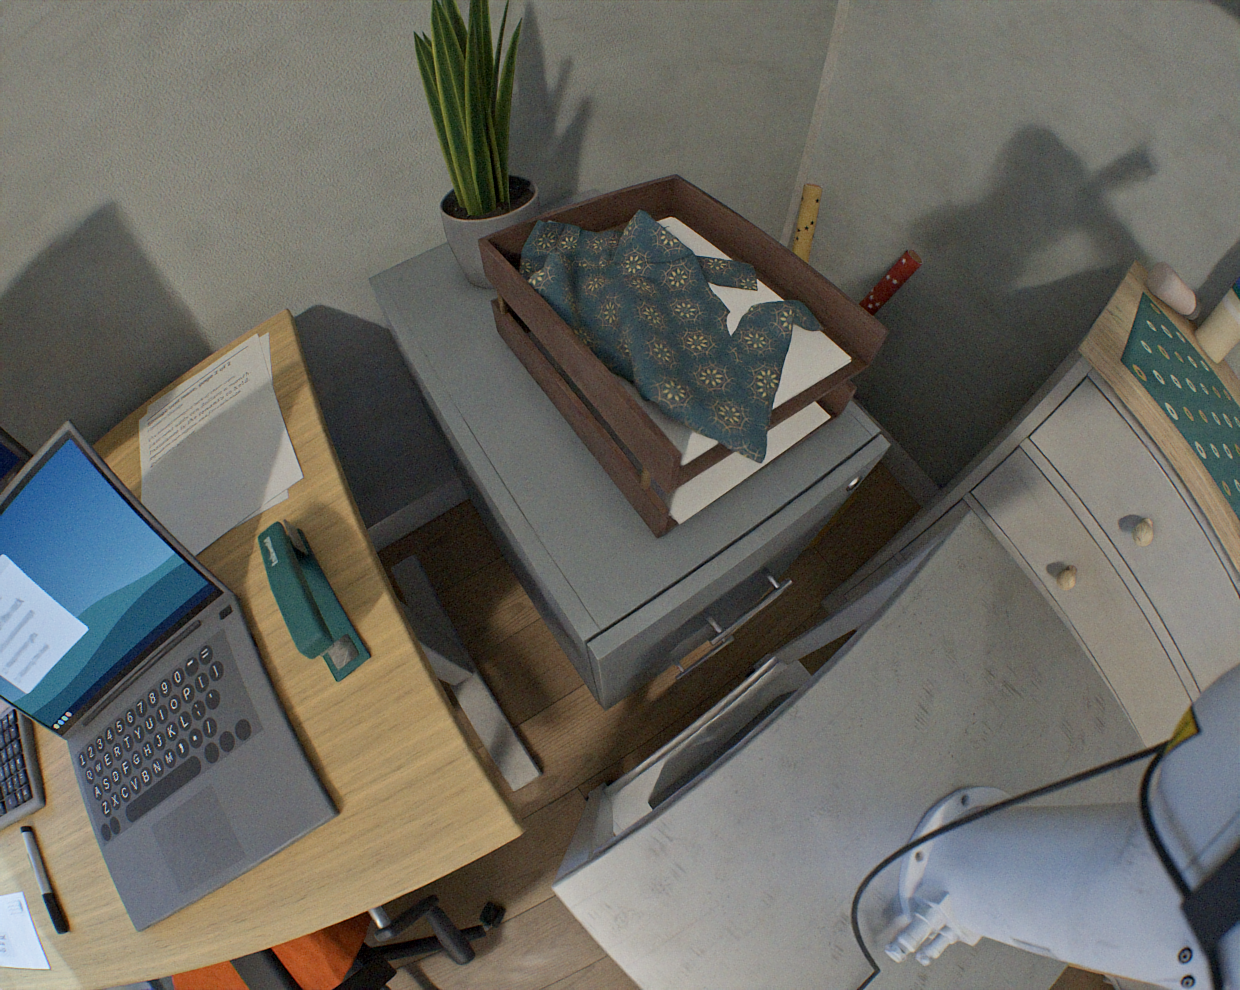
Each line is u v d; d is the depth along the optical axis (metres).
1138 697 0.422
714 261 0.509
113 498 0.262
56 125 0.203
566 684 1.056
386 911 0.784
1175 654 0.355
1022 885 0.157
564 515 0.475
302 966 0.391
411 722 0.345
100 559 0.269
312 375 0.729
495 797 0.322
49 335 0.354
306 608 0.322
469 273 0.607
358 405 0.842
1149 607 0.387
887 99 0.734
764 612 1.137
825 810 0.284
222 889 0.255
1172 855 0.059
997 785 0.279
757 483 0.494
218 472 0.445
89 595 0.269
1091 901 0.108
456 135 0.443
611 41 0.556
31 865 0.184
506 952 0.761
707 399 0.402
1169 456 0.310
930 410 1.107
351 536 0.417
